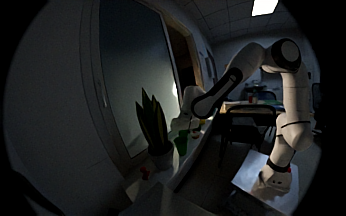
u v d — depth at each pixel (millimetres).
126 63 378
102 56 283
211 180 725
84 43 195
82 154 208
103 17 225
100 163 255
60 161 143
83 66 217
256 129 511
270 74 1328
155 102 361
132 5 316
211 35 1791
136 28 384
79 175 184
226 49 2049
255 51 154
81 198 161
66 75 162
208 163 982
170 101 654
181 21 732
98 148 257
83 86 232
